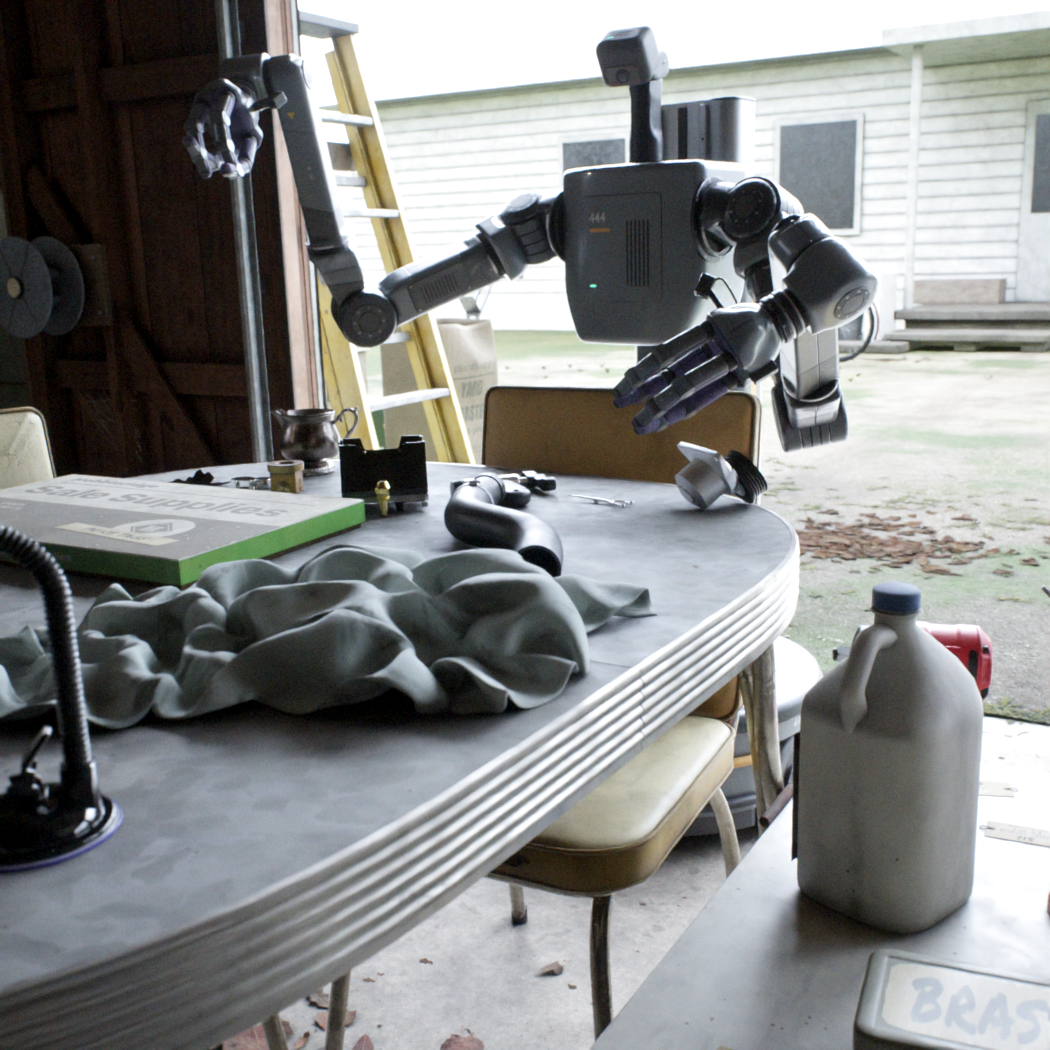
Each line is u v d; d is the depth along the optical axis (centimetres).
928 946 102.2
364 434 358.3
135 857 57.9
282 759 68.7
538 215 213.3
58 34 357.0
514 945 183.0
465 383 472.4
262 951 54.3
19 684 81.0
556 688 77.4
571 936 185.0
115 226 357.2
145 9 338.1
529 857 122.6
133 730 73.6
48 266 356.9
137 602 88.4
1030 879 112.4
